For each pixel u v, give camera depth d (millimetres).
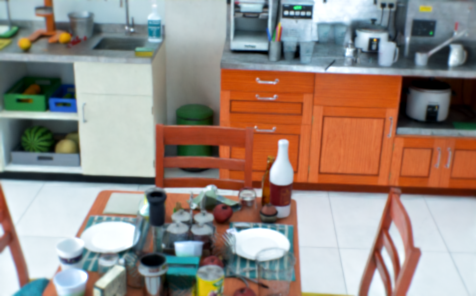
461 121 4134
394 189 2241
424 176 4058
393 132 3943
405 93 4102
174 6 4250
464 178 4054
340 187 4169
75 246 1964
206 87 4460
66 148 4141
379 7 4207
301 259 3456
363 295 2394
